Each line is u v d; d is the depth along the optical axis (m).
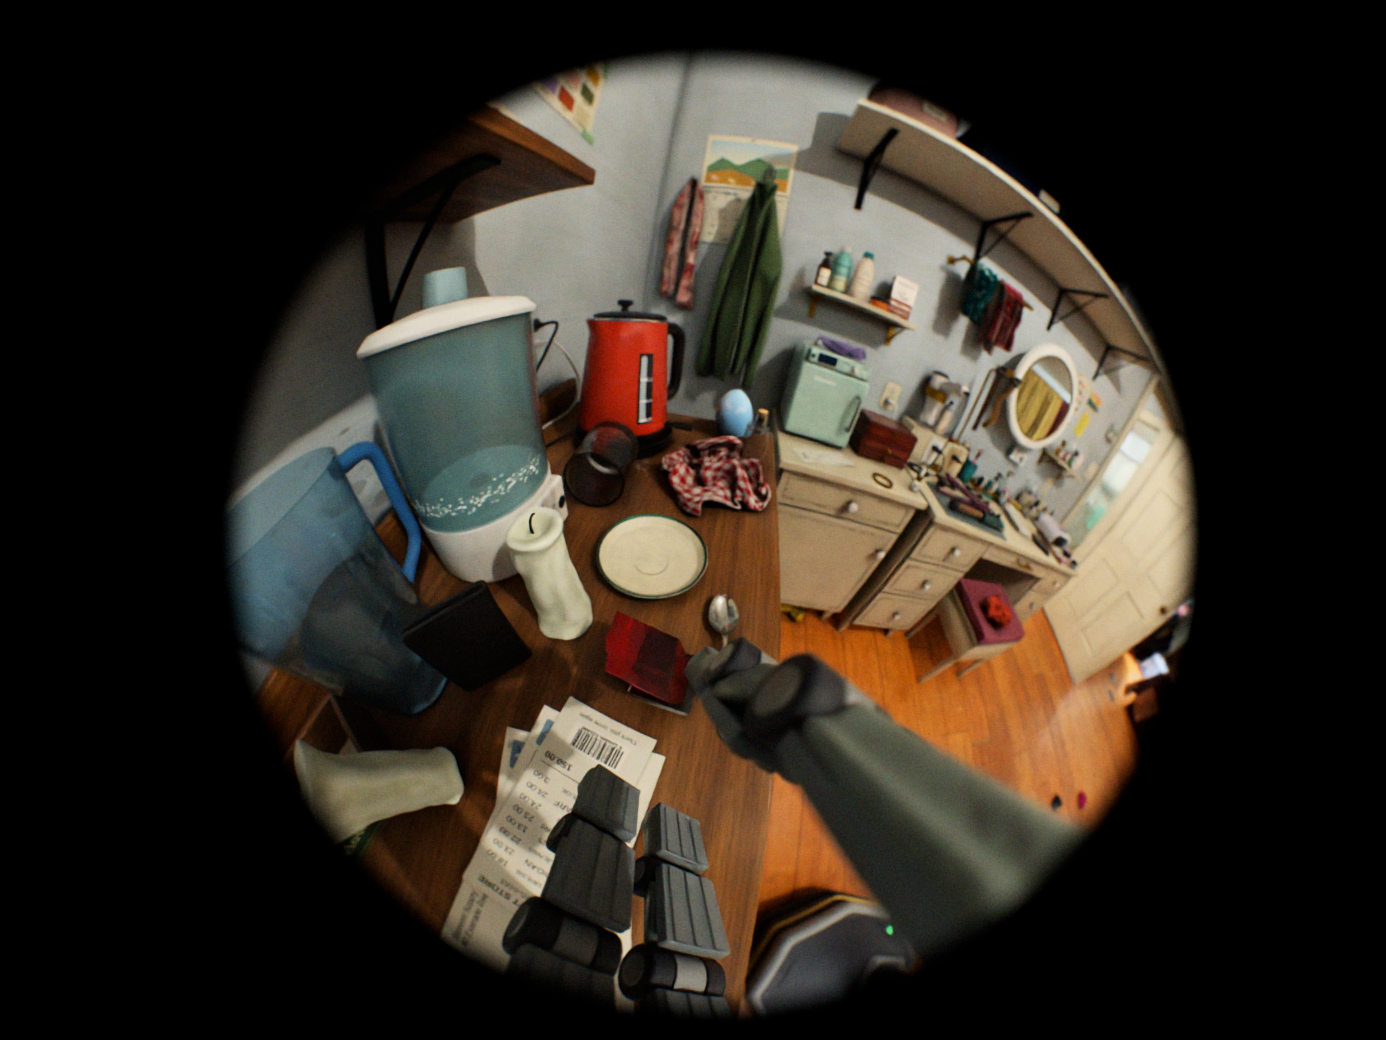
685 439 0.542
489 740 0.158
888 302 0.651
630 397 0.403
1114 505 1.003
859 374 0.709
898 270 0.634
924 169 0.286
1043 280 0.394
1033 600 0.924
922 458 0.986
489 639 0.174
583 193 0.309
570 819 0.051
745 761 0.191
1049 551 0.796
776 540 0.381
